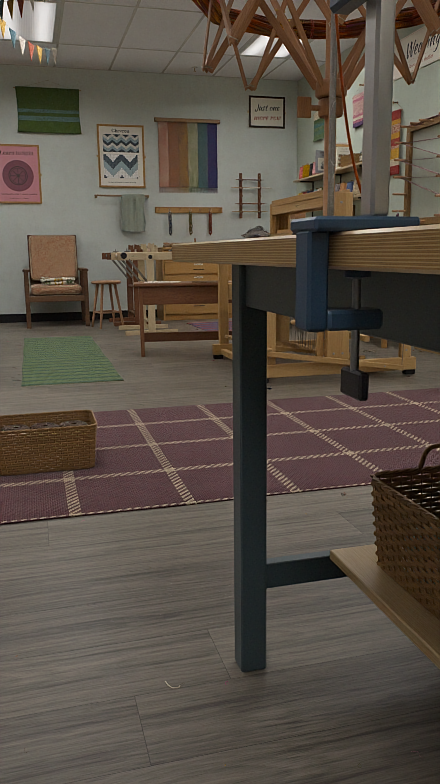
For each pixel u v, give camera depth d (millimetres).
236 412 1228
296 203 4599
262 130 8460
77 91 7792
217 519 2061
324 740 1125
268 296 1053
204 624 1480
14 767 1073
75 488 2333
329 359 4225
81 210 8074
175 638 1427
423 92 5844
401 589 1149
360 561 1254
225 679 1288
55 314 8214
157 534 1956
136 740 1130
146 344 6035
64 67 7718
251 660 1306
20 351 5685
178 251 1212
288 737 1133
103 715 1192
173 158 8219
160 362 5033
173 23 6294
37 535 1958
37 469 2497
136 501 2204
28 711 1204
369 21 582
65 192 7989
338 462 2588
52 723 1173
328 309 620
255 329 1183
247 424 1213
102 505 2173
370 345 5814
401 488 1238
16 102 7674
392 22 573
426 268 457
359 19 1436
